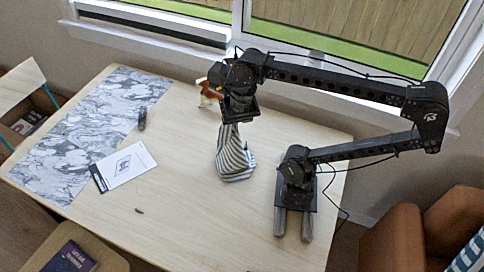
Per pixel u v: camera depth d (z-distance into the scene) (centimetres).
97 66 161.9
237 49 126.5
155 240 85.7
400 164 126.7
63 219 132.4
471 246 90.0
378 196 148.3
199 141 111.3
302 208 91.0
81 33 144.1
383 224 120.6
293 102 126.0
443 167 117.9
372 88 56.5
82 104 121.3
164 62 138.8
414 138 60.2
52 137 108.8
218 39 118.2
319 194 98.7
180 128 115.1
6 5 153.8
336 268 153.9
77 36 147.0
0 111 126.0
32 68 135.2
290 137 114.7
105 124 114.5
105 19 134.5
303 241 87.7
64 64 173.9
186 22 119.9
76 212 89.7
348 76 59.6
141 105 122.3
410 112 54.5
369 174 139.3
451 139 106.8
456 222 96.1
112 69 138.0
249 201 95.9
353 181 147.6
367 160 133.2
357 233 167.5
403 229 107.2
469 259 89.8
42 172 98.3
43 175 97.5
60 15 142.5
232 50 125.8
